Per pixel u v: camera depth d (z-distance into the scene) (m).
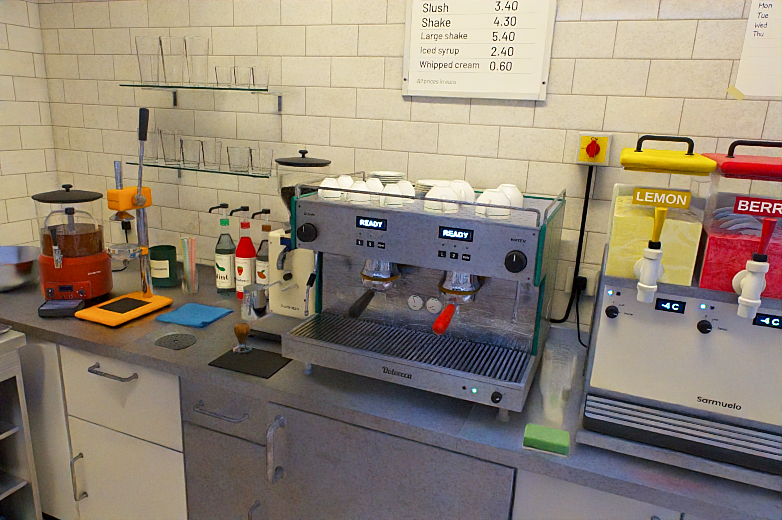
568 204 1.711
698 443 1.173
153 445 1.770
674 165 1.162
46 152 2.473
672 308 1.249
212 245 2.284
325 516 1.526
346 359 1.459
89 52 2.299
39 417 1.970
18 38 2.292
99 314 1.866
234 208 2.199
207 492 1.724
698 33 1.484
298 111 1.993
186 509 1.782
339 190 1.416
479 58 1.705
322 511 1.526
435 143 1.828
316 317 1.657
